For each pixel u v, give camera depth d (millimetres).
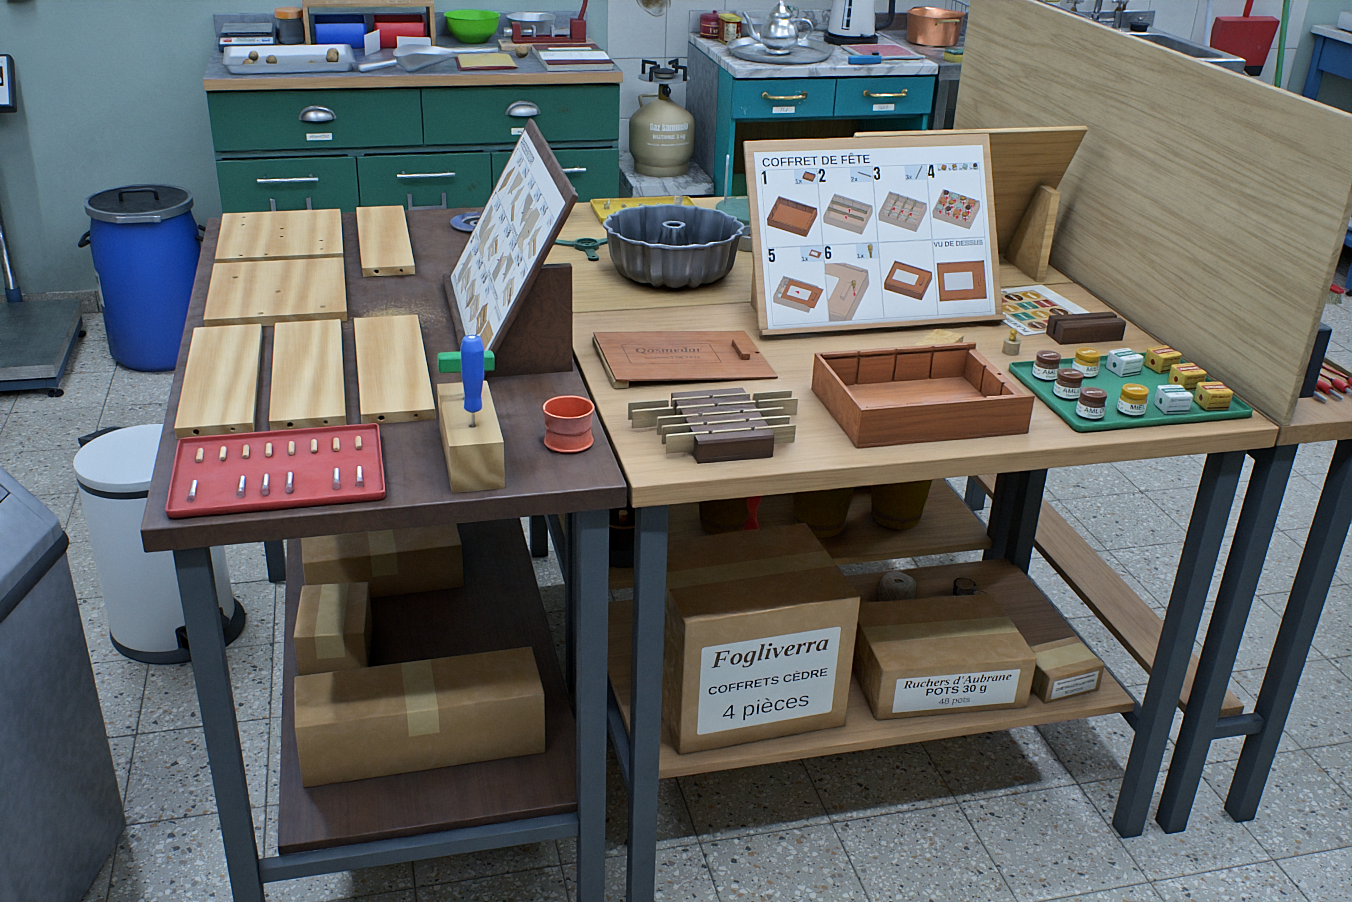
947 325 2286
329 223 2602
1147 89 2236
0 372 3738
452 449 1684
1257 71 4978
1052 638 2492
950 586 2638
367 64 3697
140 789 2416
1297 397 1956
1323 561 2164
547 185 2027
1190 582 2124
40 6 3933
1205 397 2001
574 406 1855
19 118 4063
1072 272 2519
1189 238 2157
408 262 2422
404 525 1695
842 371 2024
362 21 4094
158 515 1640
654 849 2115
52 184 4176
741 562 2195
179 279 3893
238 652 2788
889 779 2509
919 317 2261
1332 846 2391
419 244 2564
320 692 2083
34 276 4297
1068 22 2459
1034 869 2316
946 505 2926
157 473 1734
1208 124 2086
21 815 1958
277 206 3814
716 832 2369
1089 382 2084
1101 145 2386
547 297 1995
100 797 2206
